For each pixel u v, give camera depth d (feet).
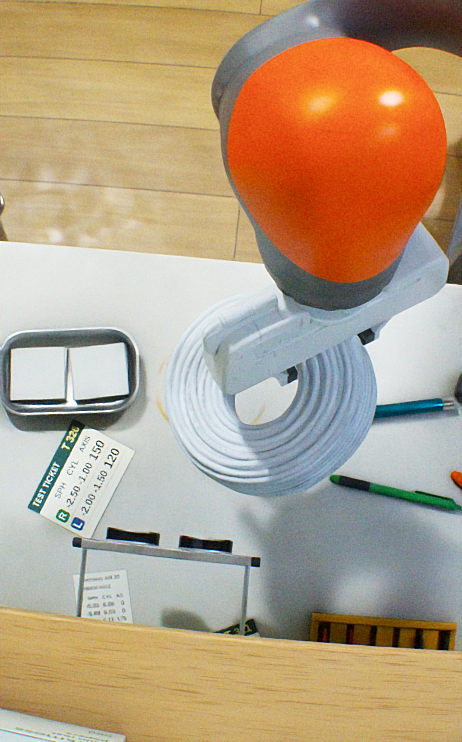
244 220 6.636
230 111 2.010
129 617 3.436
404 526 3.492
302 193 1.862
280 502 3.509
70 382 3.576
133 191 6.675
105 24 6.907
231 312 2.411
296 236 1.998
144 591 3.455
